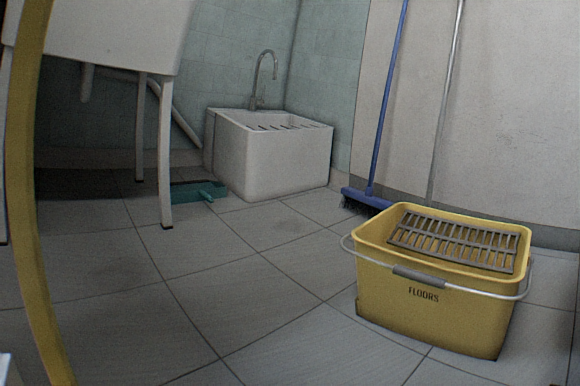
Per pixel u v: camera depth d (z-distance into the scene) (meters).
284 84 1.677
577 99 1.060
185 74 1.116
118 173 0.726
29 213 0.097
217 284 0.465
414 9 1.446
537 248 0.941
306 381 0.291
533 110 1.115
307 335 0.411
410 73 1.367
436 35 1.364
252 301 0.458
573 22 1.139
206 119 1.177
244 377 0.251
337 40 1.591
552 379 0.349
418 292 0.487
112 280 0.298
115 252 0.379
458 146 1.191
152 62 0.627
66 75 0.615
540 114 1.100
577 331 0.489
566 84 1.091
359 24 1.554
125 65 0.552
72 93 0.630
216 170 1.064
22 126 0.114
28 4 0.132
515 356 0.423
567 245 0.911
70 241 0.309
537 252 0.911
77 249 0.304
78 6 0.433
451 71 1.132
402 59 1.403
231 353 0.293
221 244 0.630
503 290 0.445
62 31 0.395
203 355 0.258
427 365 0.390
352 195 1.095
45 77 0.535
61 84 0.592
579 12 1.139
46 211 0.328
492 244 0.696
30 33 0.133
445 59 1.316
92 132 0.682
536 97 1.123
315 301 0.530
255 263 0.605
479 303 0.449
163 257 0.463
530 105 1.124
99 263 0.316
